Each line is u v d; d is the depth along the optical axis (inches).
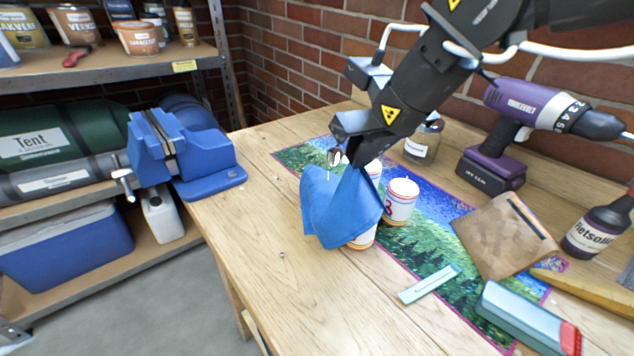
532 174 23.01
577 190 21.11
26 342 43.81
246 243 17.15
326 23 36.18
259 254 16.55
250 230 18.00
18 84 29.41
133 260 50.08
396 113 10.83
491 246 15.81
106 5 38.28
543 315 13.06
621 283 16.12
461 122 26.95
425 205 20.59
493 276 15.16
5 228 35.09
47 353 42.67
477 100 25.04
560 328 12.69
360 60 12.64
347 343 12.84
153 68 35.52
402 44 28.80
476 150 22.45
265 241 17.34
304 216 19.00
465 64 8.98
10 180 34.67
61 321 46.18
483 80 24.06
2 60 29.36
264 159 24.58
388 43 30.06
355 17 32.21
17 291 45.16
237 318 40.43
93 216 43.50
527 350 13.03
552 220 20.00
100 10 41.88
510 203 16.78
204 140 21.05
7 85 29.02
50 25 39.81
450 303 14.58
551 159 22.13
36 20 35.59
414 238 18.02
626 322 14.40
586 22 6.76
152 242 53.38
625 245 18.48
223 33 38.33
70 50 35.06
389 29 11.61
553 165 21.66
